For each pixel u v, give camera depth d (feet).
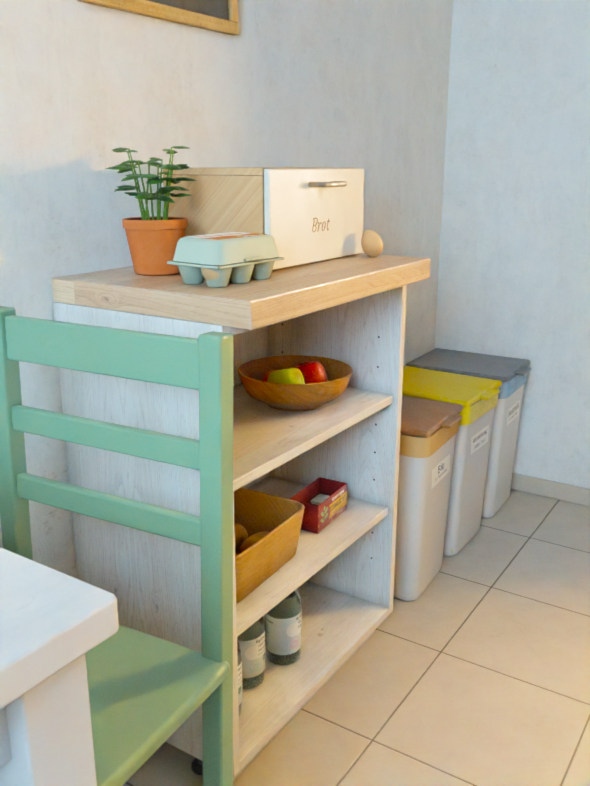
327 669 5.058
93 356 3.183
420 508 6.091
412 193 7.632
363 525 5.259
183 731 4.388
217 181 4.349
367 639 5.861
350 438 5.588
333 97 6.147
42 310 4.088
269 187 4.175
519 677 5.437
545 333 8.015
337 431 4.708
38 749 1.843
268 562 4.501
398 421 5.358
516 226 7.914
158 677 3.092
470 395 6.749
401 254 7.641
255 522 5.018
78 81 4.050
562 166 7.534
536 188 7.717
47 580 1.971
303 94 5.791
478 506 7.401
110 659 3.203
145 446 3.153
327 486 5.531
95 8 4.068
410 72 7.190
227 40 4.980
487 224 8.073
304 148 5.916
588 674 5.470
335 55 6.075
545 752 4.743
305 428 4.624
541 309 7.978
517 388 7.716
